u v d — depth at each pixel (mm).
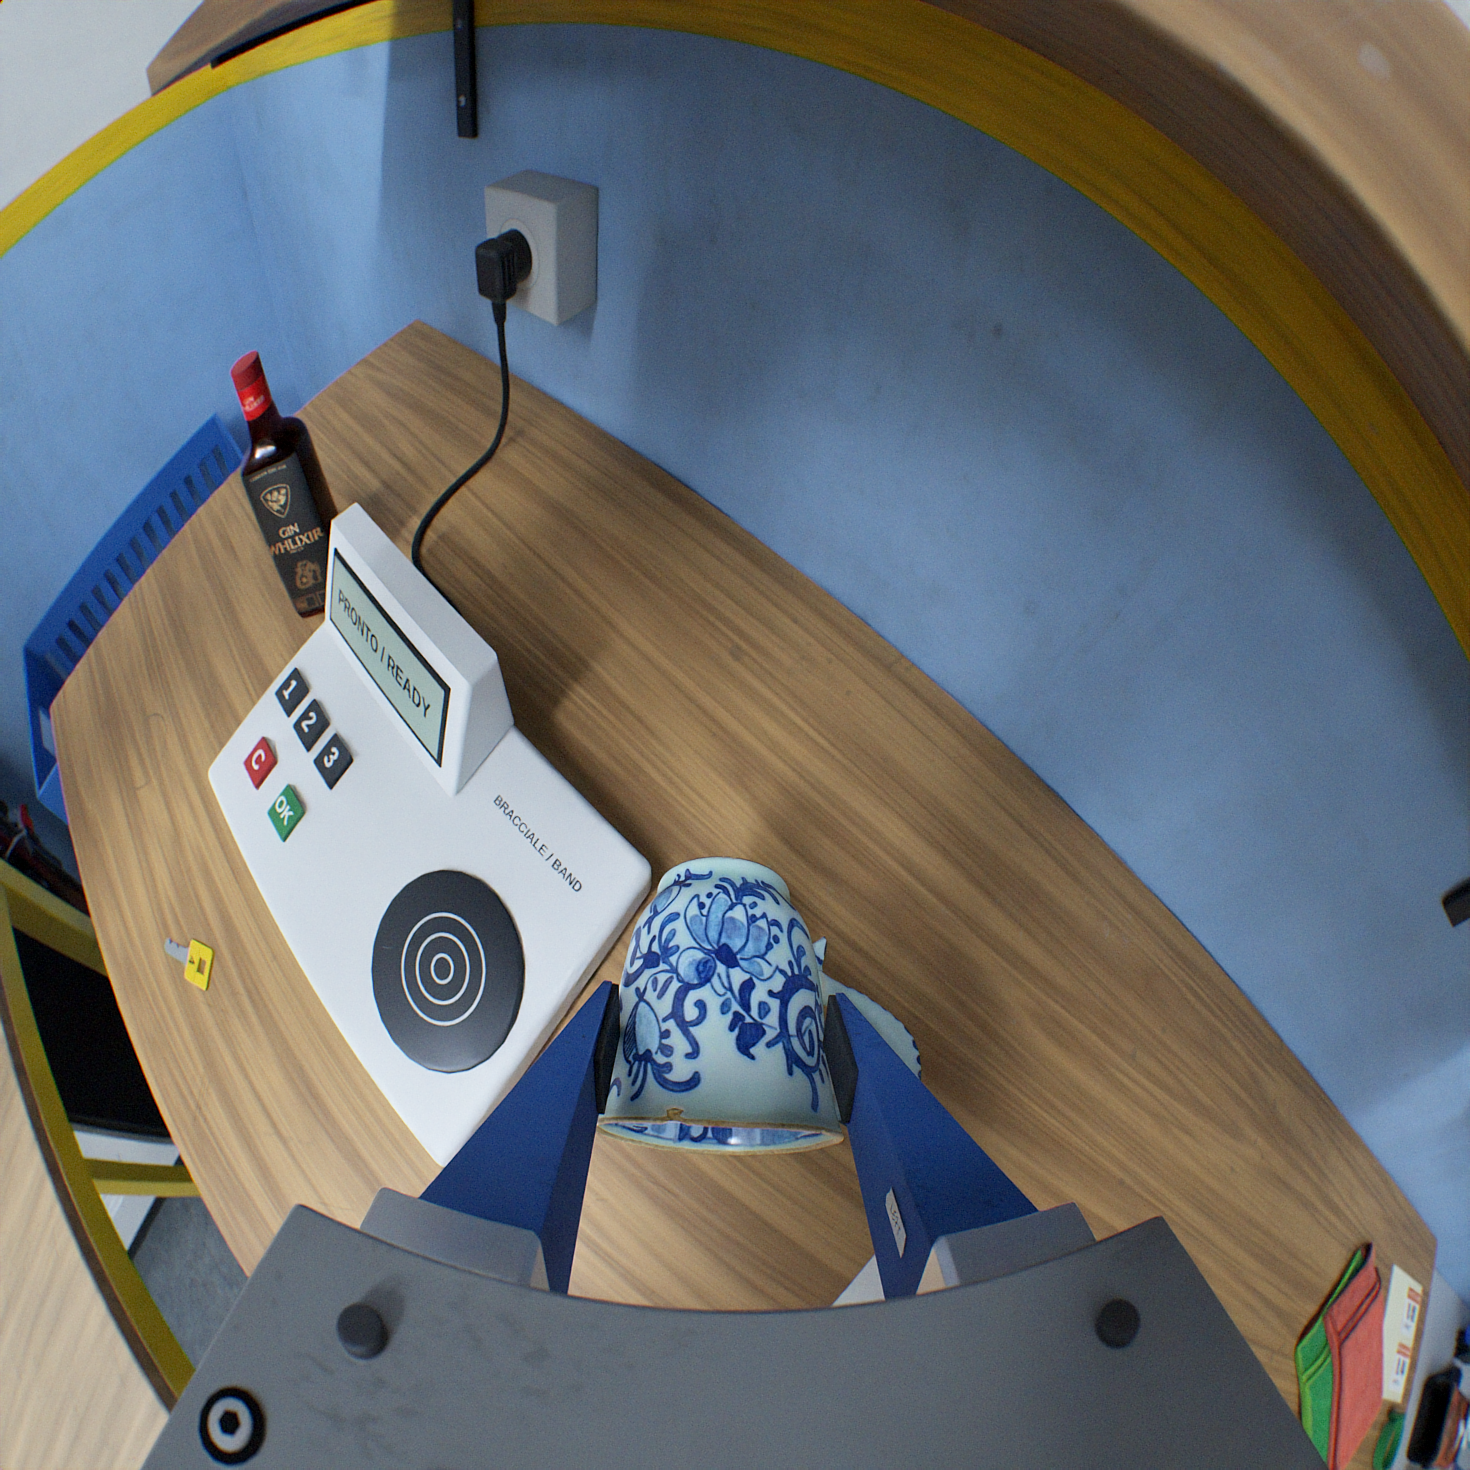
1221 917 331
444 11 247
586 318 401
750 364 348
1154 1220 56
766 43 200
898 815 364
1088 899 358
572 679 369
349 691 304
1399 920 201
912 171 213
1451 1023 175
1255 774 261
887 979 322
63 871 594
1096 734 340
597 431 465
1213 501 208
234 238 622
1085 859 370
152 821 271
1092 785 364
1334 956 258
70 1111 423
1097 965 339
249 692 326
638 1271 240
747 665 391
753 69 214
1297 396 148
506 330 462
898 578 381
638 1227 251
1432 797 159
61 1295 99
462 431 450
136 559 711
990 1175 90
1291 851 260
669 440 435
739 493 426
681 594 406
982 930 340
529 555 403
